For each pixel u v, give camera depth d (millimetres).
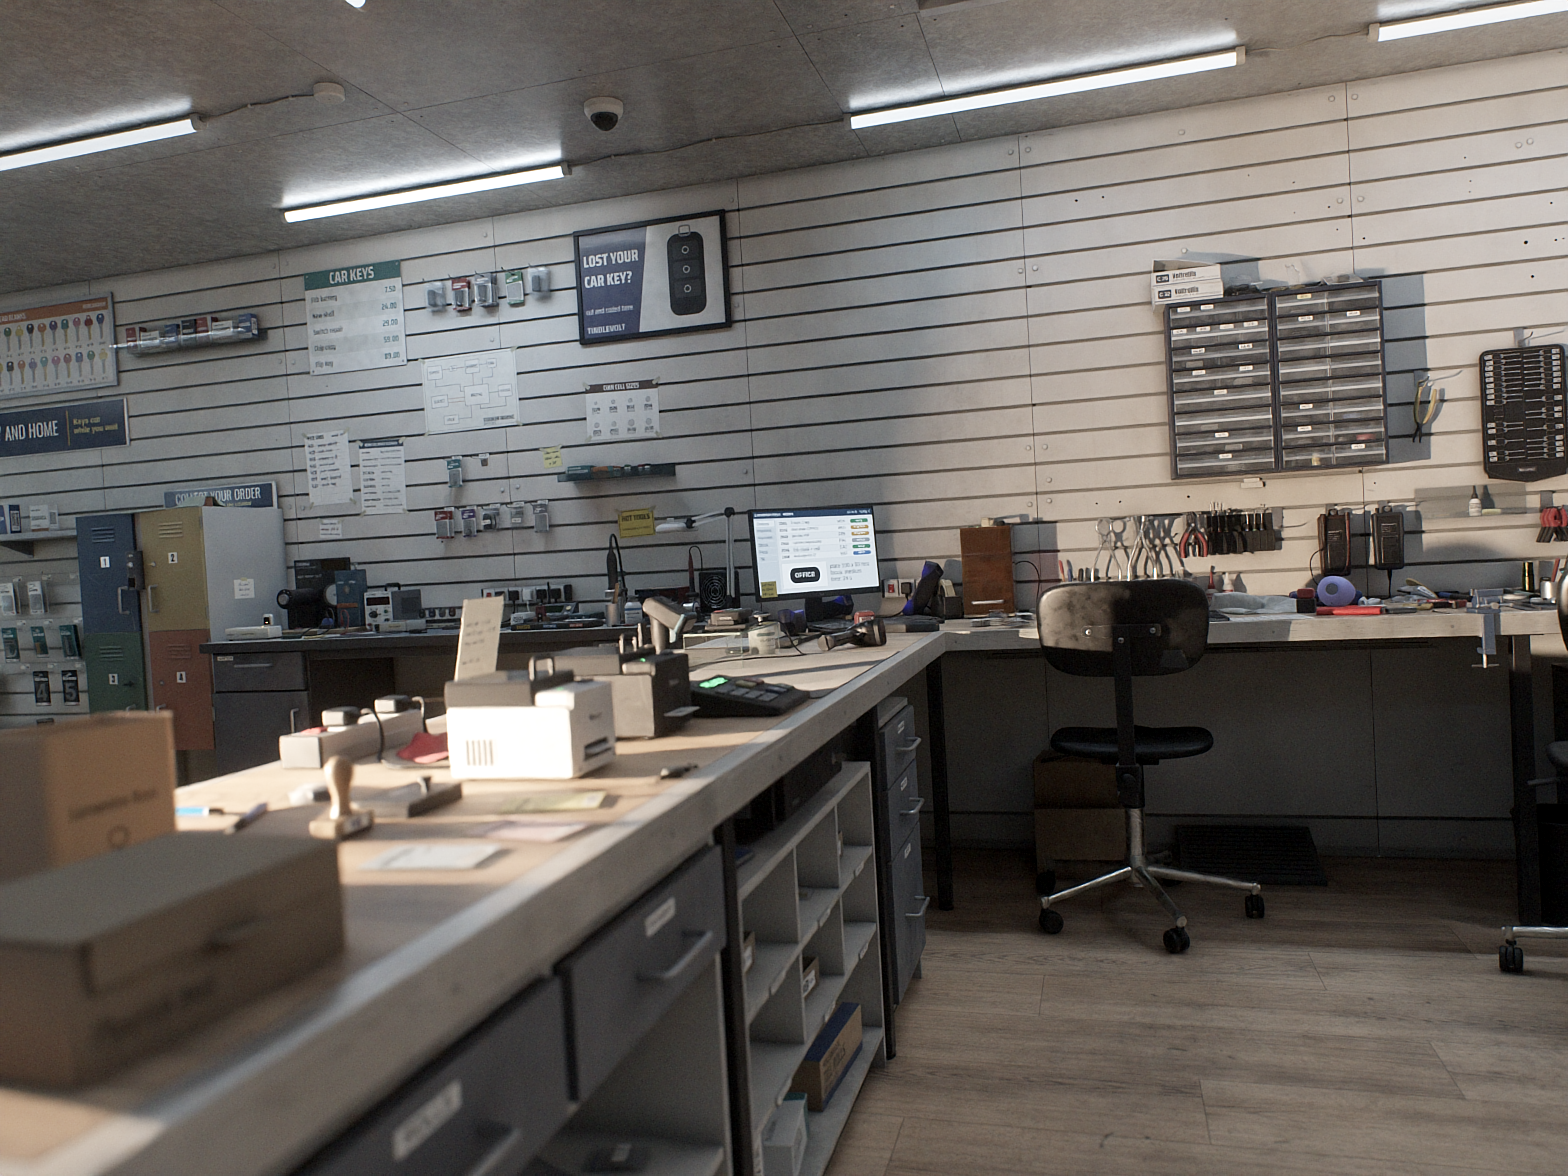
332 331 4564
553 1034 943
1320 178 3517
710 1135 1387
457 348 4409
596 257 4217
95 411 4922
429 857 1007
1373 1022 2388
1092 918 3131
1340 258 3510
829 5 2802
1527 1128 1947
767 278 4039
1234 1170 1870
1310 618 2954
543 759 1333
